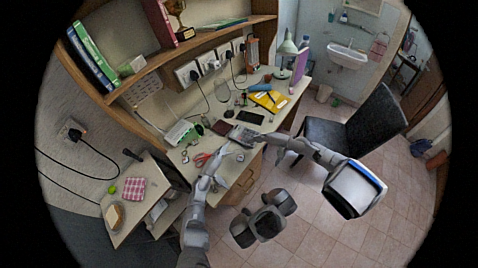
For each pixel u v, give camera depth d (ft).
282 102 2.323
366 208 0.332
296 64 2.155
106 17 0.677
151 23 1.109
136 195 1.542
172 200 2.501
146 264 1.488
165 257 2.057
